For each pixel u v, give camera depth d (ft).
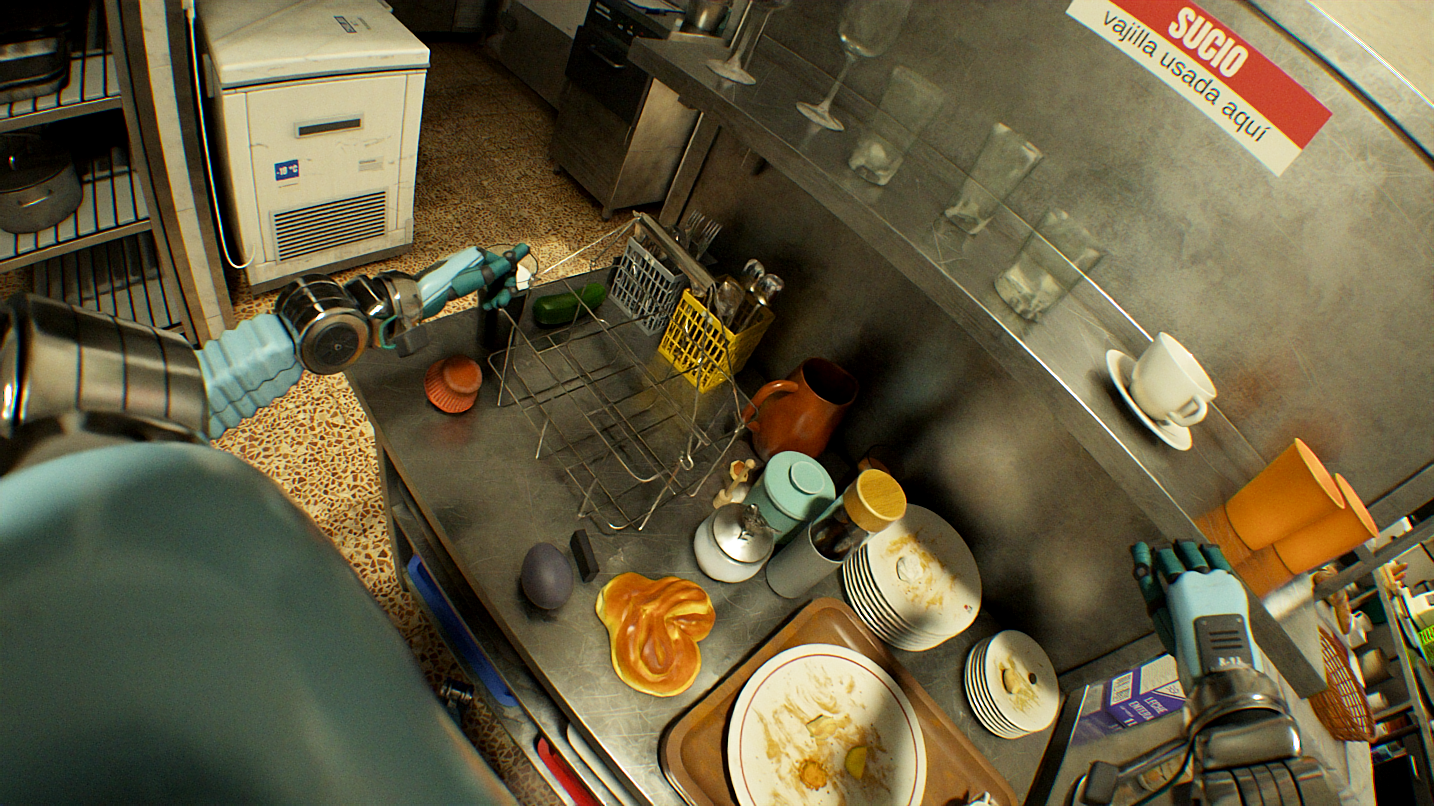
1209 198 1.616
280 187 4.790
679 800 1.751
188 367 0.649
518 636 1.941
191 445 0.466
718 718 1.939
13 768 0.193
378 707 0.385
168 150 3.177
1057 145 1.934
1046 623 2.640
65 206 3.125
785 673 2.086
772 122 1.937
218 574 0.357
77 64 2.797
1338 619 4.644
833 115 2.325
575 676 1.924
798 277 3.005
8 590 0.243
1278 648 1.206
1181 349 1.591
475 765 0.442
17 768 0.195
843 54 2.376
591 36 7.353
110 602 0.283
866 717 2.106
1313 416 1.550
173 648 0.293
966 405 2.603
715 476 2.775
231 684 0.304
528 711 2.816
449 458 2.293
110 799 0.230
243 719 0.294
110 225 3.373
